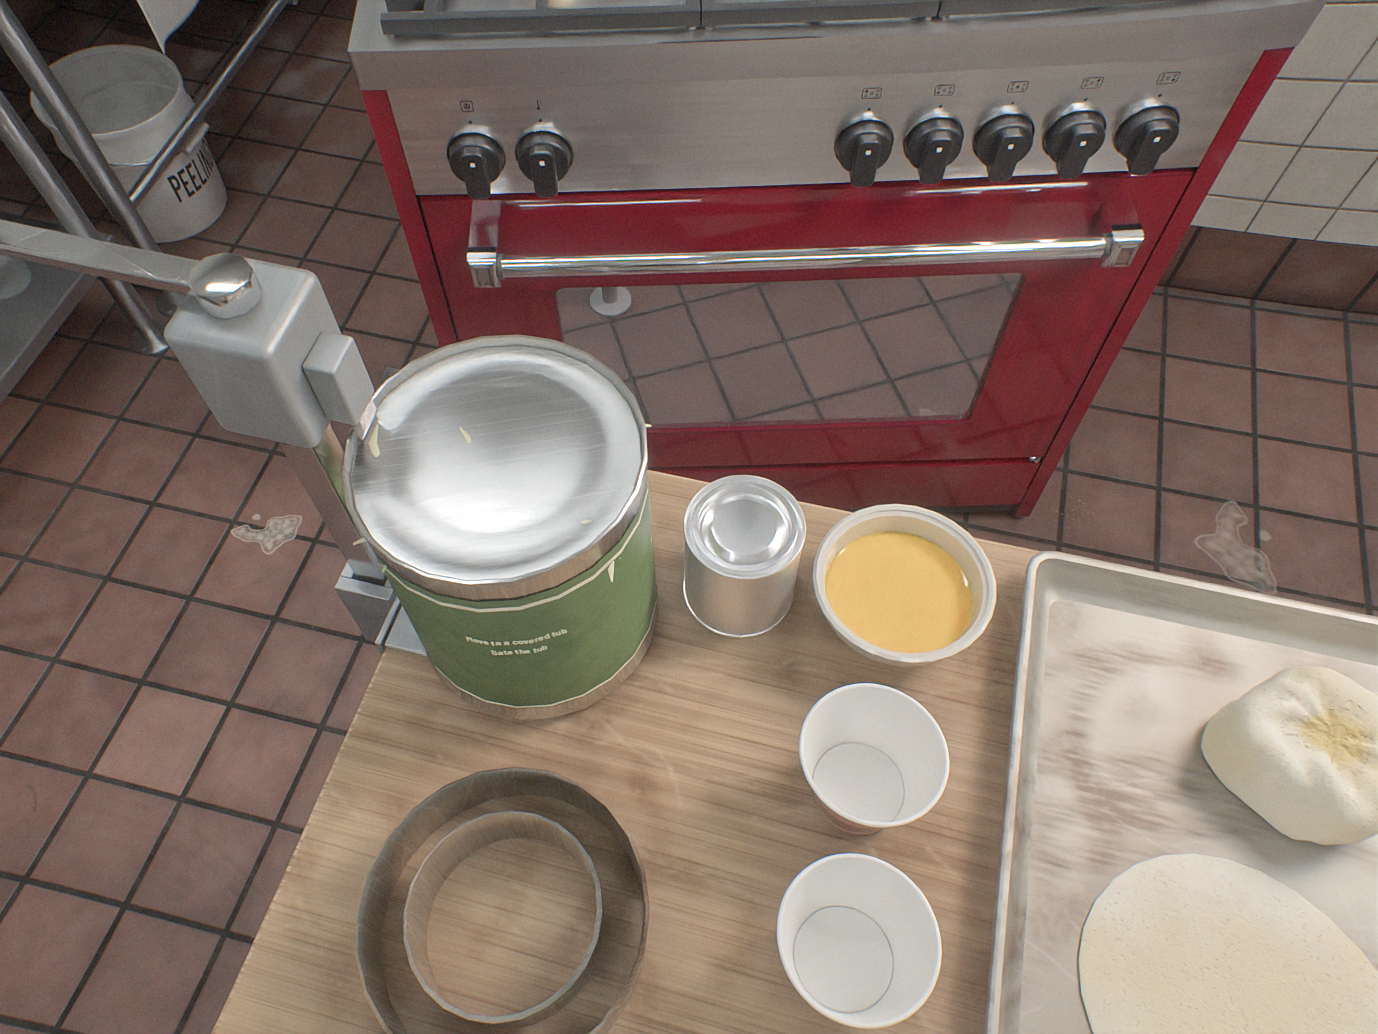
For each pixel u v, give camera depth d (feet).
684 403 4.869
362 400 1.713
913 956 1.768
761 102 3.468
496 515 1.691
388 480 1.736
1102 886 1.926
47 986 4.679
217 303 1.518
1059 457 5.249
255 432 1.714
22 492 6.043
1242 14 3.259
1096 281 4.202
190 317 1.554
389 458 1.759
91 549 5.833
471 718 2.131
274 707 5.315
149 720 5.299
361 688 5.356
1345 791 1.836
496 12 3.272
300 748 5.198
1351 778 1.859
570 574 1.665
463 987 1.870
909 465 5.306
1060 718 2.093
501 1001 1.856
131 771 5.163
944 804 2.017
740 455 5.190
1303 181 5.852
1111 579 2.195
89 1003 4.635
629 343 4.506
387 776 2.073
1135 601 2.208
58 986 4.676
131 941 4.756
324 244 7.039
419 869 1.833
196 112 6.568
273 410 1.638
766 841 1.988
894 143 3.616
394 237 7.060
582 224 3.899
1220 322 6.477
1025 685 2.053
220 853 4.943
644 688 2.155
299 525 5.881
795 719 2.112
